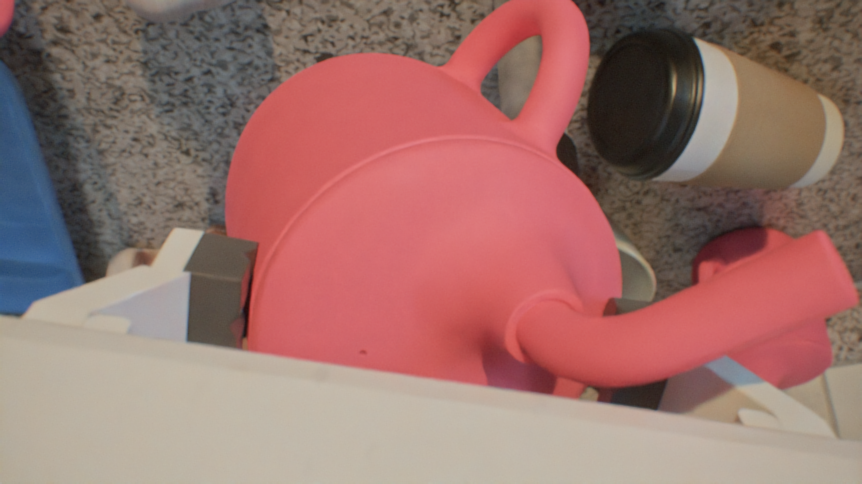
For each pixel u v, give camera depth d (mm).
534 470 95
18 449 85
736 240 519
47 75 411
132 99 426
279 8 376
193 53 399
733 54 374
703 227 532
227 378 100
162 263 138
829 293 104
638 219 524
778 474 101
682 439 104
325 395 100
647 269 460
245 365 103
